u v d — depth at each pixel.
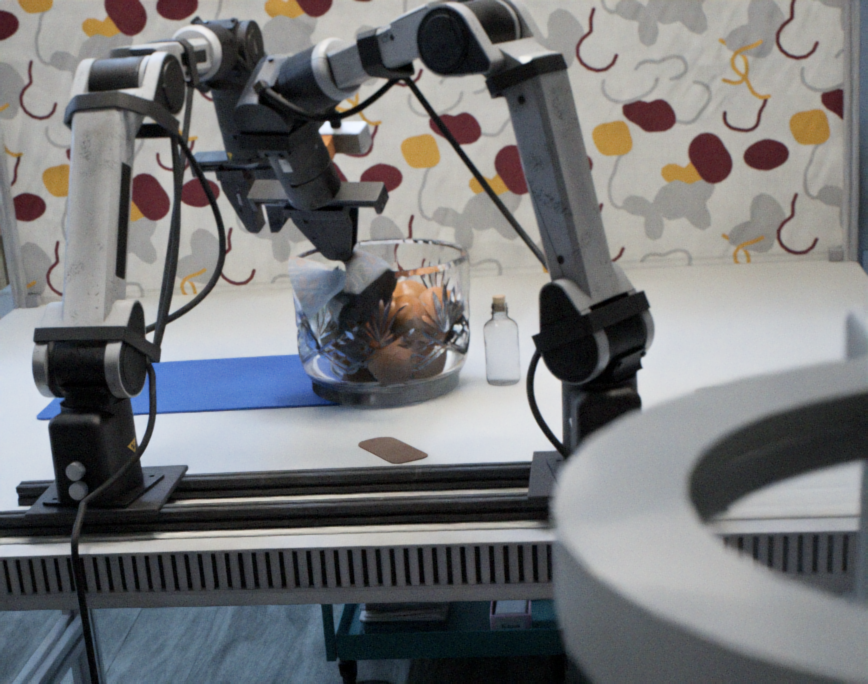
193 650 3.097
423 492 1.566
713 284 2.224
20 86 2.432
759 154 2.259
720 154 2.270
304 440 1.760
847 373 0.239
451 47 1.375
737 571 0.177
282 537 1.505
